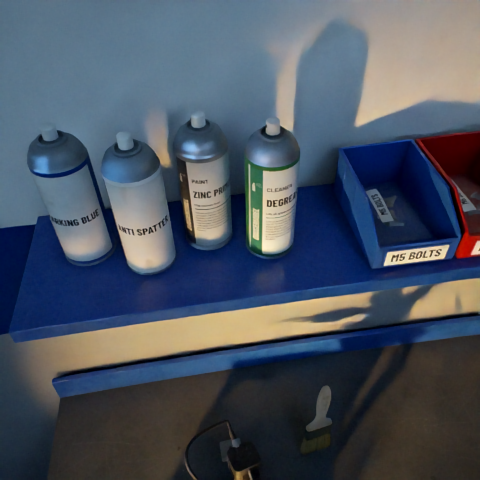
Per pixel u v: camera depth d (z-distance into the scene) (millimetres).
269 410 963
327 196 700
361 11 566
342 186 662
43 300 568
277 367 1031
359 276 586
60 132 520
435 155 693
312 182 732
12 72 551
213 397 985
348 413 957
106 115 603
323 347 1028
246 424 943
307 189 713
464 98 673
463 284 985
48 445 1171
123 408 973
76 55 548
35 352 914
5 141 607
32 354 917
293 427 938
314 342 1008
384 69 621
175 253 614
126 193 501
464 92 666
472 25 602
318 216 668
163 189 534
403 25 586
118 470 890
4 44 530
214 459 898
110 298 568
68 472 891
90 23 528
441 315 1055
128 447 918
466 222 578
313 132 669
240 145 664
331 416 953
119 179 493
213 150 523
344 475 876
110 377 973
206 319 932
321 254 614
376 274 588
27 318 550
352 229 644
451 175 723
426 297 998
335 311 983
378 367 1029
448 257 599
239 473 728
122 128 618
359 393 987
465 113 690
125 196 505
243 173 699
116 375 972
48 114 591
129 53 555
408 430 933
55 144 503
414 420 947
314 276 587
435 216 623
